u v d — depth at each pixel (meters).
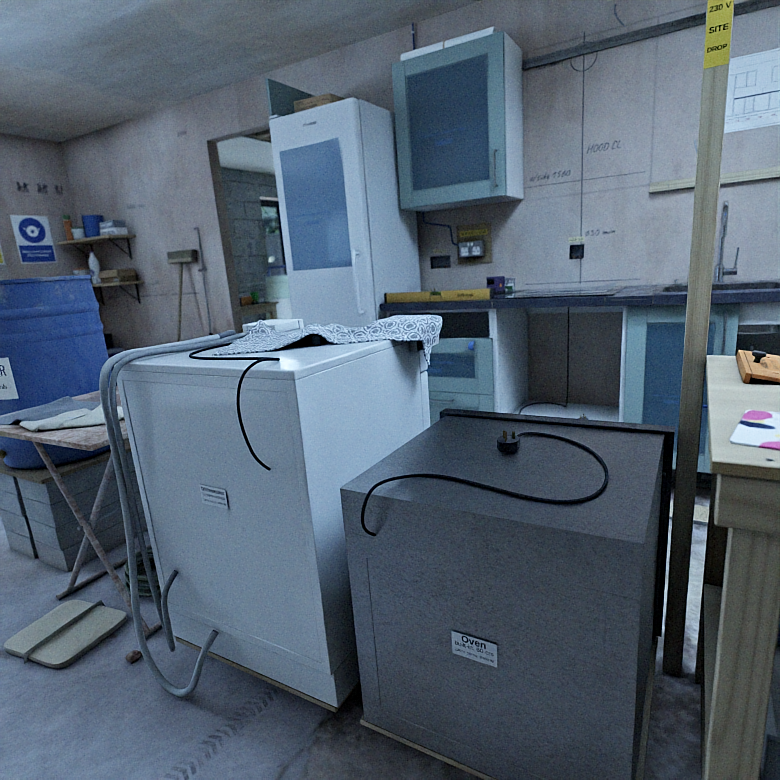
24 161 4.466
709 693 0.960
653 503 0.948
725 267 2.472
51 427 1.543
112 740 1.311
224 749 1.263
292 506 1.120
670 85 2.402
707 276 1.118
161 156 4.127
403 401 1.417
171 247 4.333
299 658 1.239
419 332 1.372
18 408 2.002
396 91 2.725
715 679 0.748
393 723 1.146
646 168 2.530
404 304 2.681
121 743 1.301
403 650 1.077
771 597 0.677
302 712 1.351
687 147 2.429
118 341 5.032
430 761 1.193
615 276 2.718
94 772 1.229
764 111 2.259
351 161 2.571
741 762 0.751
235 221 6.528
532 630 0.909
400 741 1.149
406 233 3.014
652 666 1.286
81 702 1.439
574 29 2.534
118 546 2.281
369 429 1.275
